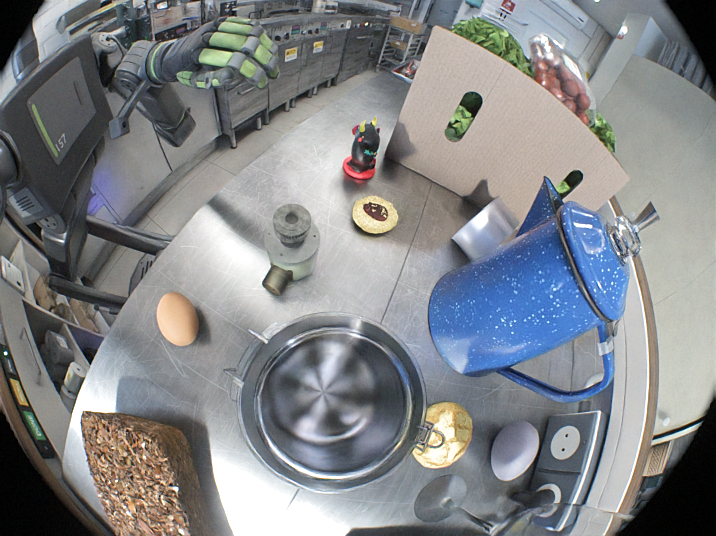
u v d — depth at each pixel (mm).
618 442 78
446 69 242
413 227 326
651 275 488
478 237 263
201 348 187
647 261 536
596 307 96
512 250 175
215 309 211
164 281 208
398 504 138
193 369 174
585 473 83
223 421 157
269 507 116
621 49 602
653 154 521
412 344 239
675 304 285
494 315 173
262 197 296
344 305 247
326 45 1710
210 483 114
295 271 226
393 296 265
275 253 209
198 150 1340
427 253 308
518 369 243
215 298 217
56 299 402
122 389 131
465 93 281
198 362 179
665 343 277
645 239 577
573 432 145
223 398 169
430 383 219
